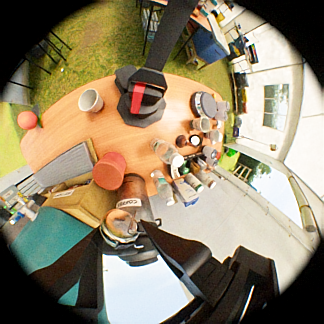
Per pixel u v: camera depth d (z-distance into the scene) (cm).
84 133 18.4
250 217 18.7
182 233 29.0
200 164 41.9
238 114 130.1
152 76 8.2
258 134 98.2
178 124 32.8
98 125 20.2
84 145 17.7
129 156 31.8
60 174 15.4
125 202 19.7
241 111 106.8
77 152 18.5
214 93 28.2
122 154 30.2
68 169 16.7
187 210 43.0
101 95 14.4
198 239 23.3
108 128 22.8
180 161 16.9
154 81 9.5
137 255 6.7
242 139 169.5
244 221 19.5
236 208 30.6
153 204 50.8
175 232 30.3
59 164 12.9
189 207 44.8
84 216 9.5
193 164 43.3
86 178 25.2
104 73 28.7
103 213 17.9
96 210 15.1
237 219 23.6
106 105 17.8
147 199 26.3
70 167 17.1
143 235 12.1
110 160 20.7
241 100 86.9
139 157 33.8
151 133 30.8
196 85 23.6
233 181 54.2
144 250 8.0
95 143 22.8
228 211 31.9
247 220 18.6
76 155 17.3
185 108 29.6
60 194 9.6
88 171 23.5
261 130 82.7
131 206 18.7
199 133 39.2
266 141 75.5
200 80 70.5
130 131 27.2
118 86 14.9
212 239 20.5
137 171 36.7
